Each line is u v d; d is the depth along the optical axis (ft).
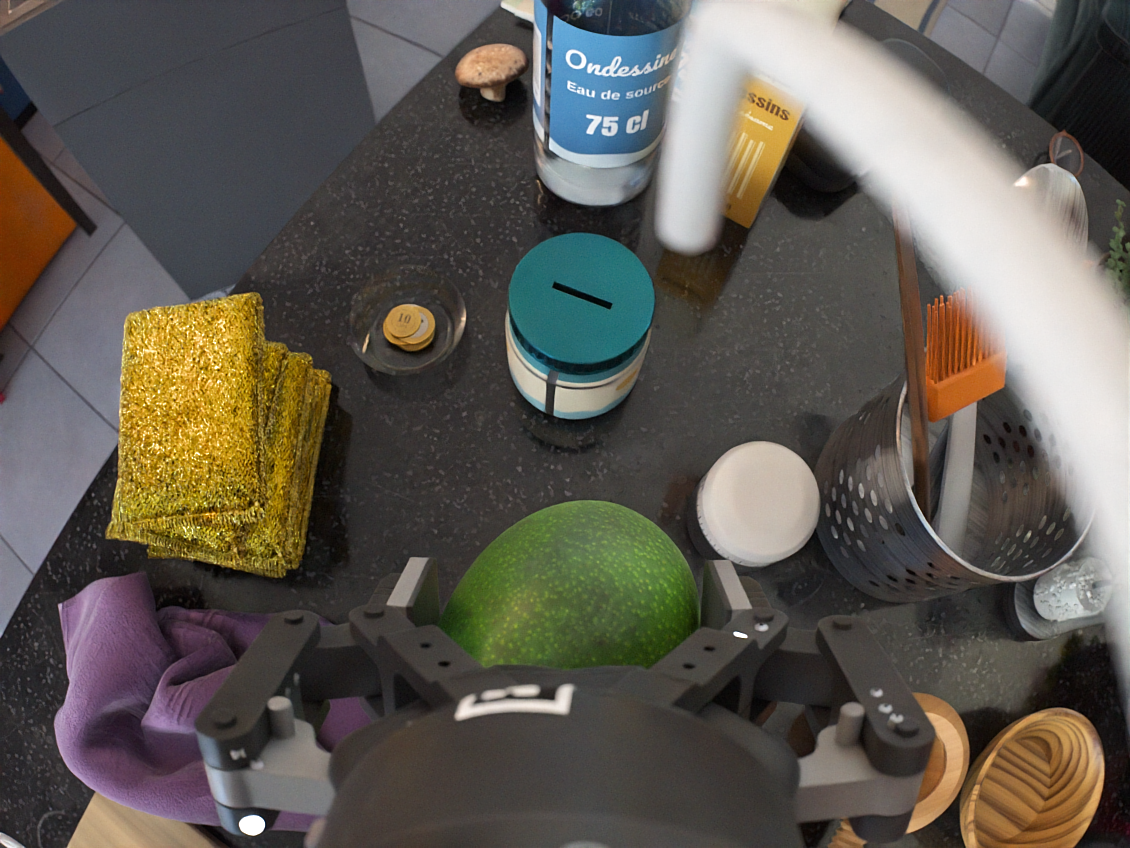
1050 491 1.287
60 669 1.418
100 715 1.214
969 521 1.524
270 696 0.494
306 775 0.450
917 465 1.143
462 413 1.580
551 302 1.325
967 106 1.830
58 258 4.931
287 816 1.268
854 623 0.601
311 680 0.604
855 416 1.435
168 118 3.222
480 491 1.541
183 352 1.250
